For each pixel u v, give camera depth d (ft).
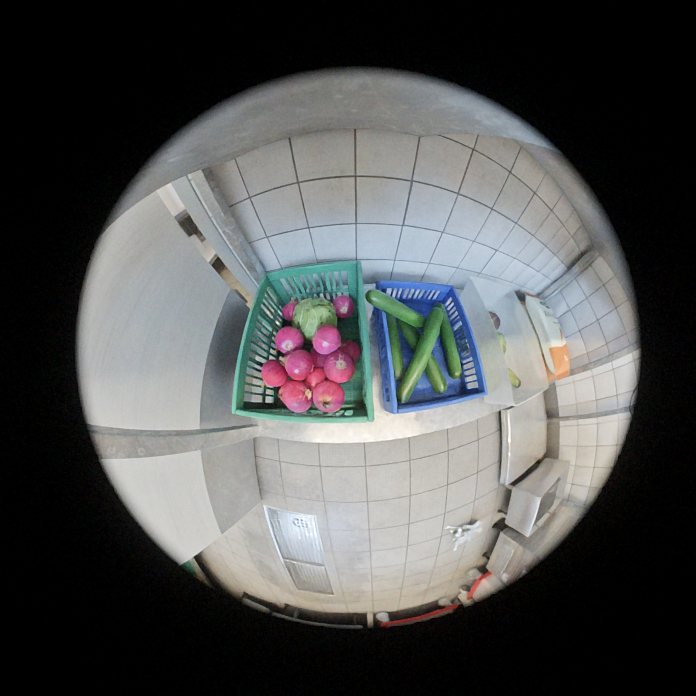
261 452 1.671
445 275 1.852
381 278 1.979
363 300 1.036
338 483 1.560
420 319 1.335
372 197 0.920
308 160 0.537
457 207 0.879
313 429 1.295
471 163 0.405
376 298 1.136
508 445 1.387
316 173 0.662
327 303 1.332
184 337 0.839
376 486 1.542
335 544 1.050
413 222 1.147
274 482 1.494
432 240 1.332
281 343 1.129
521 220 0.685
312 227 1.184
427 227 1.181
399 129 0.226
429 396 1.375
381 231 1.281
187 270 0.759
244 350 0.925
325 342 1.083
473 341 1.217
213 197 0.446
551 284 1.364
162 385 0.548
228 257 1.216
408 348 1.565
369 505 1.411
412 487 1.507
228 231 0.799
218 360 1.322
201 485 0.564
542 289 1.600
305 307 1.260
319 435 1.274
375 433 1.287
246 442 1.537
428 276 1.905
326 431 1.291
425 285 1.474
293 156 0.475
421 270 1.807
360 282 1.103
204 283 1.031
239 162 0.349
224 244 1.036
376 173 0.694
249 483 1.254
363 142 0.429
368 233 1.306
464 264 1.599
